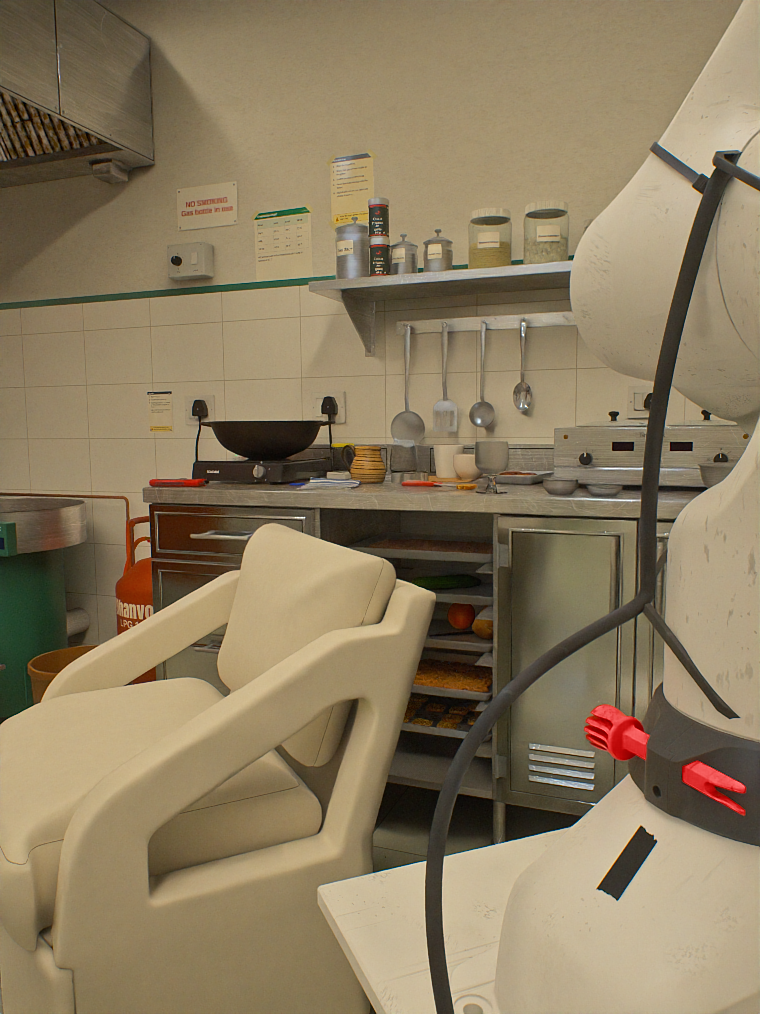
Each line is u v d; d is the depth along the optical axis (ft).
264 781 4.203
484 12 7.581
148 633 5.573
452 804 1.038
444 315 8.010
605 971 0.947
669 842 1.024
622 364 1.302
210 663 6.931
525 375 7.780
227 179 8.753
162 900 3.726
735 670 1.014
